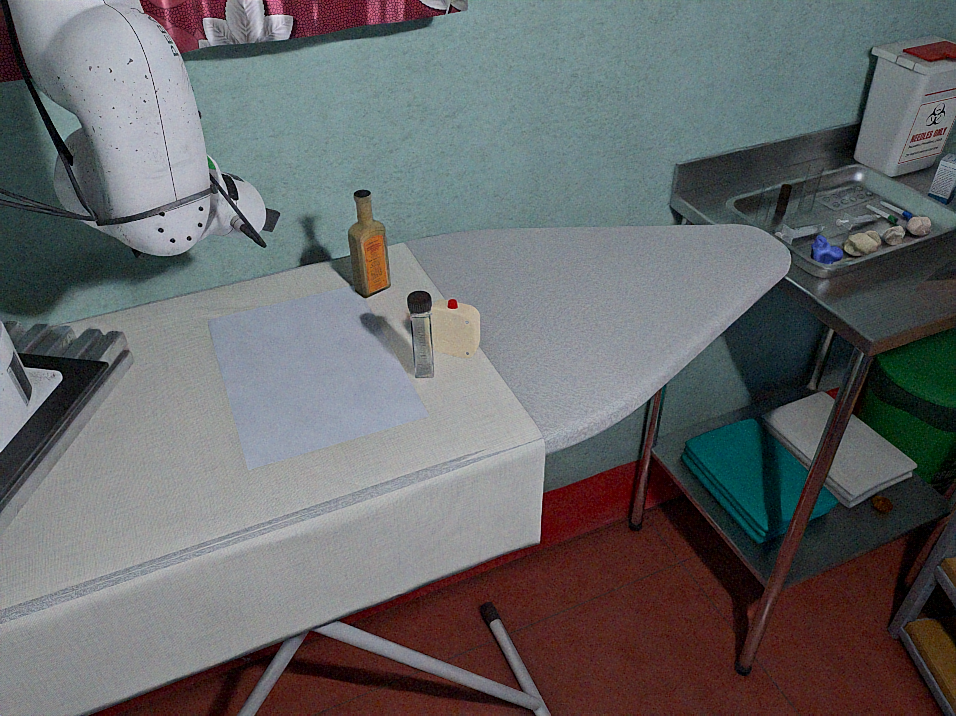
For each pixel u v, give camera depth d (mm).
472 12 943
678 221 1289
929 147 1254
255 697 1137
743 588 1613
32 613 590
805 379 1733
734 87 1175
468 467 699
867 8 1192
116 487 677
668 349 814
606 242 975
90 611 607
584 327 844
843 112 1300
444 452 704
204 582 642
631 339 827
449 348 802
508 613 1575
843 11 1177
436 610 1582
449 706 1430
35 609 590
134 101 512
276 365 799
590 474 1605
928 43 1216
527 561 1669
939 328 990
